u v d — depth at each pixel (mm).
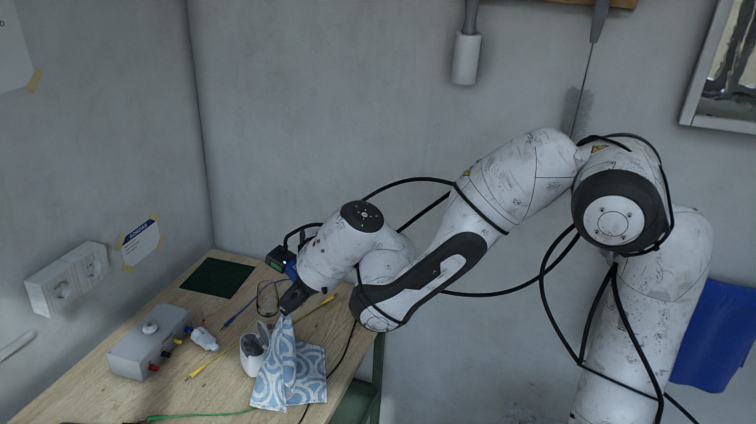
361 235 884
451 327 1578
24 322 1150
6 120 1021
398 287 850
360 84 1336
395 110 1335
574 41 1132
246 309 1451
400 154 1384
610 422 786
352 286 1554
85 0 1125
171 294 1491
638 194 659
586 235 702
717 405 1398
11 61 1006
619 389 793
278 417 1160
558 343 1477
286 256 1048
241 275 1575
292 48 1355
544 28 1140
